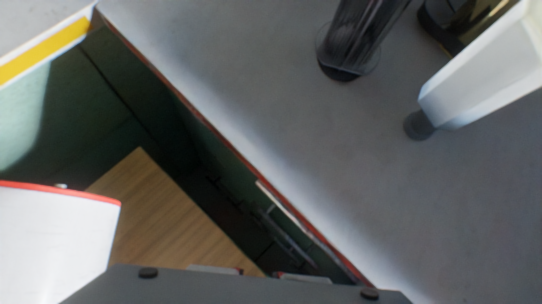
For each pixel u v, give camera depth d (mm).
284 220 638
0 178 447
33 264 194
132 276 100
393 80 320
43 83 380
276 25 322
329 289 107
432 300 265
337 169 287
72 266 211
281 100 300
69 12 300
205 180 1168
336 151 292
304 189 279
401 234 278
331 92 308
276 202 356
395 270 269
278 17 325
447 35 319
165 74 294
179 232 394
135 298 86
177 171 1003
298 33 323
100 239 234
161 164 857
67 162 533
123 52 453
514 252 285
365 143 298
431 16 320
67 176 566
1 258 186
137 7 310
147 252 384
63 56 373
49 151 479
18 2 297
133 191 402
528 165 311
